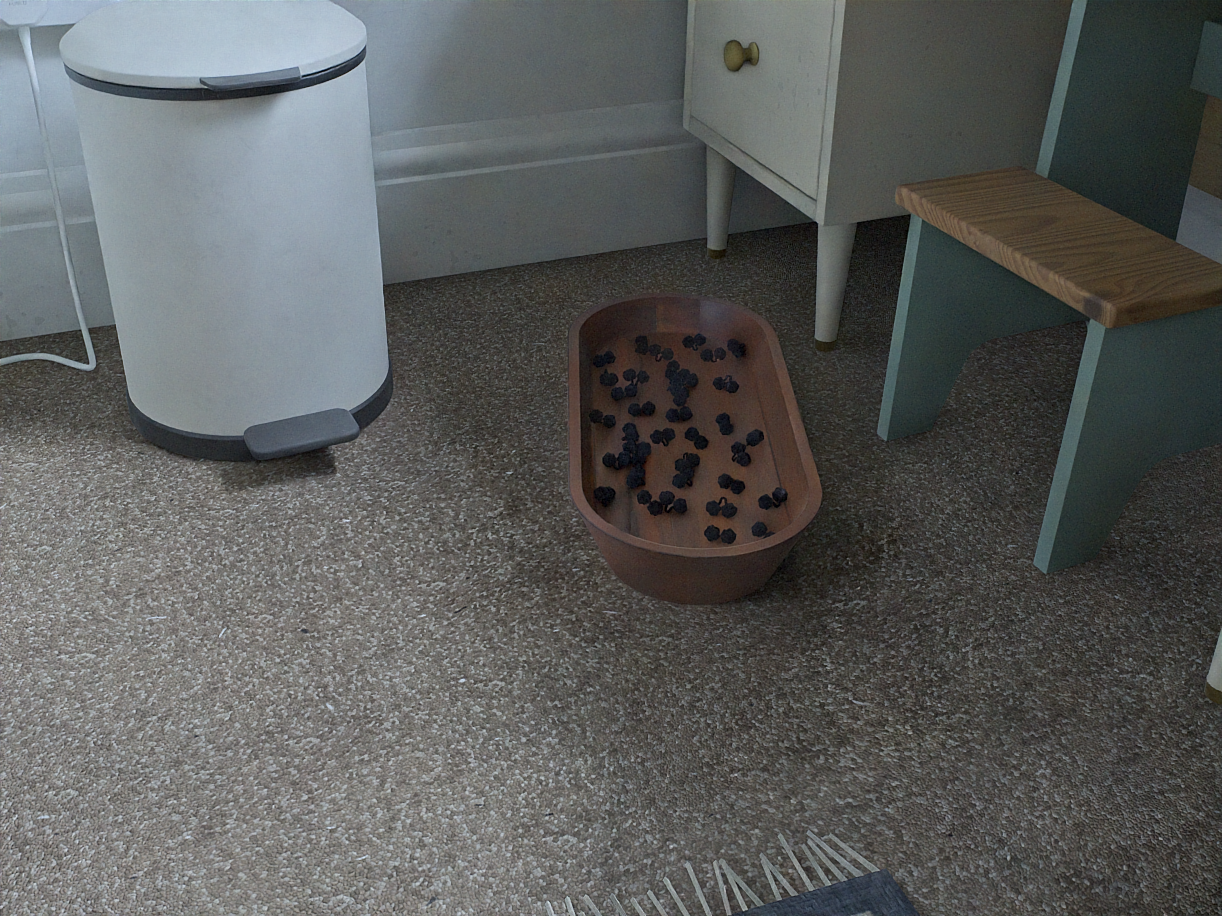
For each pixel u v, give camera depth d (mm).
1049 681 989
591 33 1533
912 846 854
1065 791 896
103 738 928
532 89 1539
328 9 1169
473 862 839
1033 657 1012
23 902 809
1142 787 899
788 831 863
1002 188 1168
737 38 1418
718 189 1590
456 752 920
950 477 1224
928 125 1315
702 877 831
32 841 849
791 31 1314
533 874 831
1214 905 817
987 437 1285
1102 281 1005
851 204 1326
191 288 1148
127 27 1099
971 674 994
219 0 1146
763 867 838
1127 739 938
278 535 1135
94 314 1455
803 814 876
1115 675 995
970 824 870
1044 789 897
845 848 850
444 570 1096
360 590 1072
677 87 1605
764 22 1359
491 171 1545
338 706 958
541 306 1520
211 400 1203
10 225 1383
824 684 983
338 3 1415
